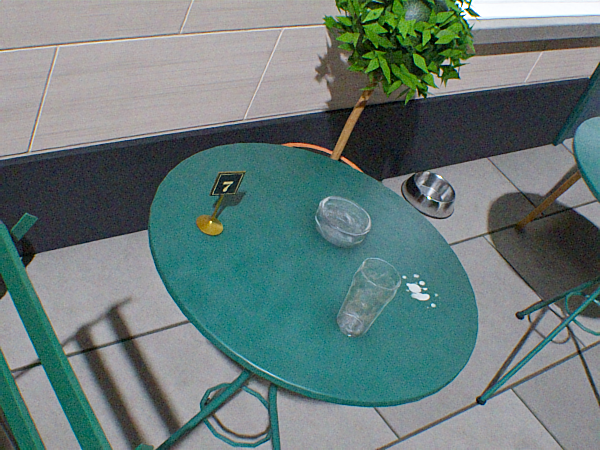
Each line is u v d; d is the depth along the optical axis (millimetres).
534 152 3867
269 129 2737
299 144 2731
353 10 2236
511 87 3448
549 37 3262
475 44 3102
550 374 2910
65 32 2067
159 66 2320
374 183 1966
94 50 2156
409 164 3358
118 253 2617
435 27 2216
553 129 3878
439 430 2577
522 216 3491
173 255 1607
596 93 4518
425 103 3141
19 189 2296
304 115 2814
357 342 1618
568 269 3357
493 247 3289
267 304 1605
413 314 1721
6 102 2102
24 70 2070
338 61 2733
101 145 2387
